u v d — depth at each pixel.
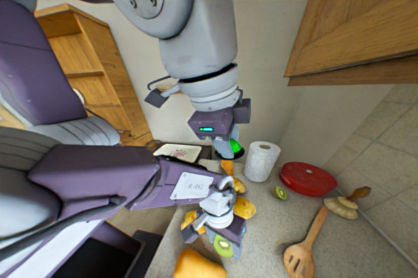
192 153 1.073
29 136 0.079
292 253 0.290
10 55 0.141
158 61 0.862
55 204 0.063
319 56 0.219
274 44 0.681
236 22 0.658
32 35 0.148
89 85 1.073
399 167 0.312
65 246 0.171
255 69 0.773
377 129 0.366
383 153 0.346
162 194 0.116
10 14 0.131
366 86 0.415
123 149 0.109
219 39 0.082
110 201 0.079
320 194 0.426
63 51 0.928
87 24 0.669
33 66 0.158
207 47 0.081
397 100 0.328
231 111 0.146
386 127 0.345
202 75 0.104
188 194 0.144
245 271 0.270
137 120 1.097
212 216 0.225
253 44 0.700
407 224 0.289
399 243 0.299
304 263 0.274
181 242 0.325
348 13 0.175
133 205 0.095
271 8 0.602
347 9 0.176
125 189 0.084
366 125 0.396
